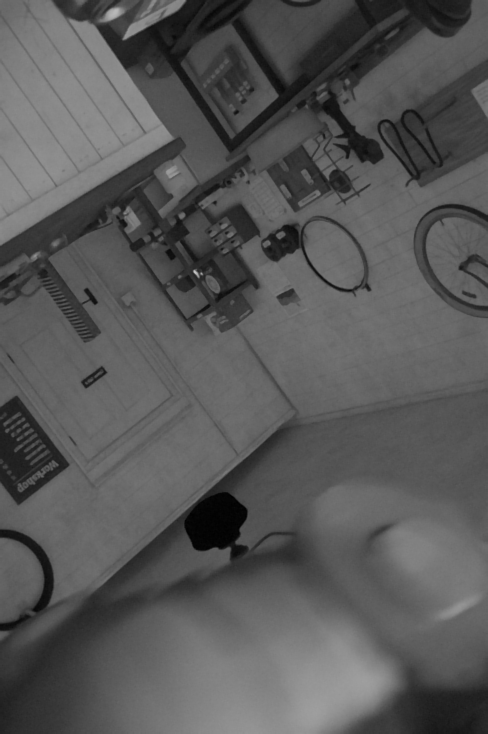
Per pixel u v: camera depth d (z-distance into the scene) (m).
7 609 6.128
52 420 6.467
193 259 7.075
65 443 6.480
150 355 6.901
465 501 4.201
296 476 6.242
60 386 6.555
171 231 6.450
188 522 5.262
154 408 6.863
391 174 4.928
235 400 7.195
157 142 2.932
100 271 6.838
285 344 6.901
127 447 6.693
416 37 4.247
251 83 5.334
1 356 6.372
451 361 5.529
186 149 5.537
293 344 6.812
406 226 5.092
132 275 6.955
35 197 2.726
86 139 2.835
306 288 6.222
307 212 5.691
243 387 7.247
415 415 5.801
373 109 4.733
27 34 2.799
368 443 5.893
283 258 6.207
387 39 4.069
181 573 5.916
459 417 5.257
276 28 4.900
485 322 5.090
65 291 3.188
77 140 2.820
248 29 5.070
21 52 2.781
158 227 3.056
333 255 5.763
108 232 6.920
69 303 3.191
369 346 6.083
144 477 6.736
